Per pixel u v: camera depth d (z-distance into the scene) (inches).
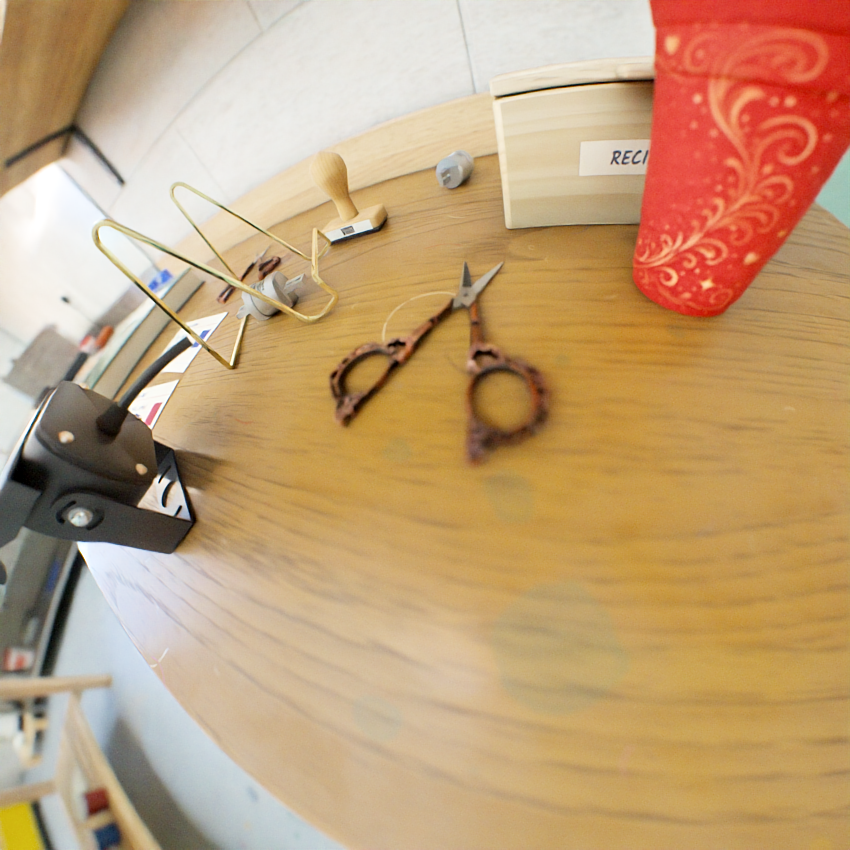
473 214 7.00
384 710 2.48
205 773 27.29
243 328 8.04
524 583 2.73
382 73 7.83
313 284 7.85
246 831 21.49
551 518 2.95
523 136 4.00
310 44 6.78
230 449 5.42
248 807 23.60
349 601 3.23
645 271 3.52
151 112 8.82
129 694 38.07
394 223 8.35
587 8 4.16
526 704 2.13
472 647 2.58
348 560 3.50
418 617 2.90
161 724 33.24
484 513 3.24
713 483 2.39
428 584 3.05
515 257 5.37
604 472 2.95
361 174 12.02
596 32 4.76
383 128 9.73
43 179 11.06
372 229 8.25
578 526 2.80
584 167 4.14
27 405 57.34
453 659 2.57
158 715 34.31
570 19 4.66
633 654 2.01
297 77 8.08
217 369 7.49
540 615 2.52
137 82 7.16
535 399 3.48
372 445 4.24
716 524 2.21
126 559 5.14
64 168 10.86
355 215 8.20
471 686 2.38
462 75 7.48
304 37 6.50
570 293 4.40
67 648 51.12
